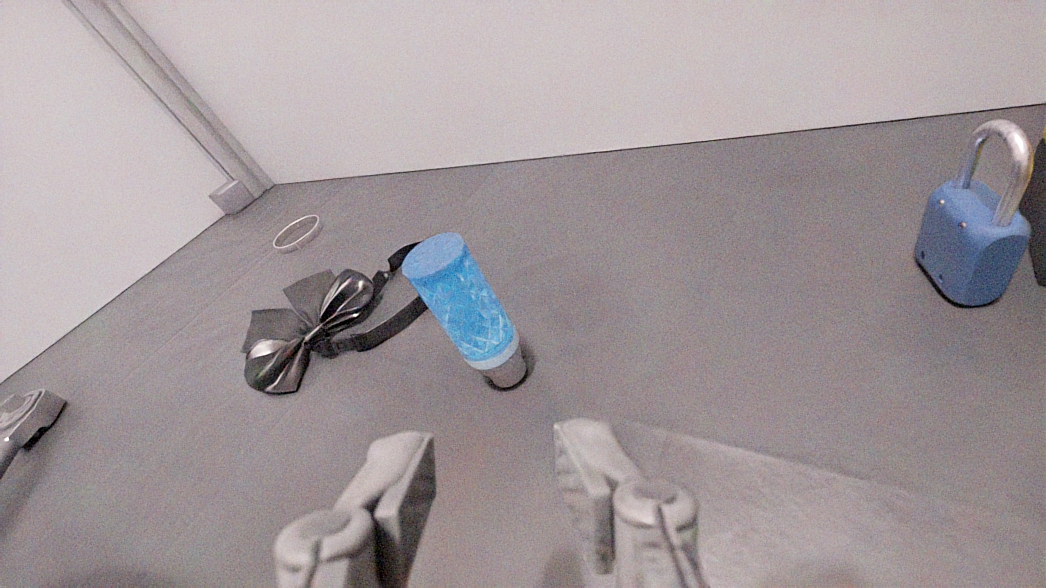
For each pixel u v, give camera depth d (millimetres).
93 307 600
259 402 333
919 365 188
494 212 410
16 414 411
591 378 242
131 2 557
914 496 158
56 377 496
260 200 703
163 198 650
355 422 283
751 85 323
